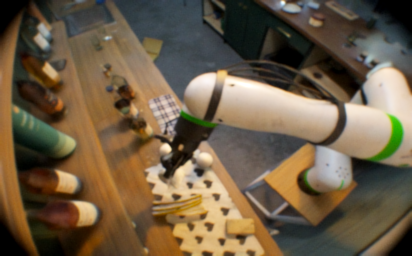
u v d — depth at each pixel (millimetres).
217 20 2708
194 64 2470
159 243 760
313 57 1601
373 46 1285
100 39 1386
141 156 943
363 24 1423
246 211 818
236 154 1887
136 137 992
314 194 895
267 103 329
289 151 1893
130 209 826
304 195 899
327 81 1647
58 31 975
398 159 358
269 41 1955
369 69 1169
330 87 1614
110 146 970
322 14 1345
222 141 1955
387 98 411
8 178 230
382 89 437
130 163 927
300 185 902
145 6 3198
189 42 2680
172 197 849
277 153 1885
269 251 739
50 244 456
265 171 1803
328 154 754
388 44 1307
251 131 2003
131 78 1185
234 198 844
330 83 1636
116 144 975
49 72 673
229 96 324
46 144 514
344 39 1313
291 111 337
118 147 967
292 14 1459
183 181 882
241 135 1983
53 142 534
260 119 338
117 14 1549
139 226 792
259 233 774
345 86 1620
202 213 792
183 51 2591
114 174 902
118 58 1275
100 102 1103
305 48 1482
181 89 2279
